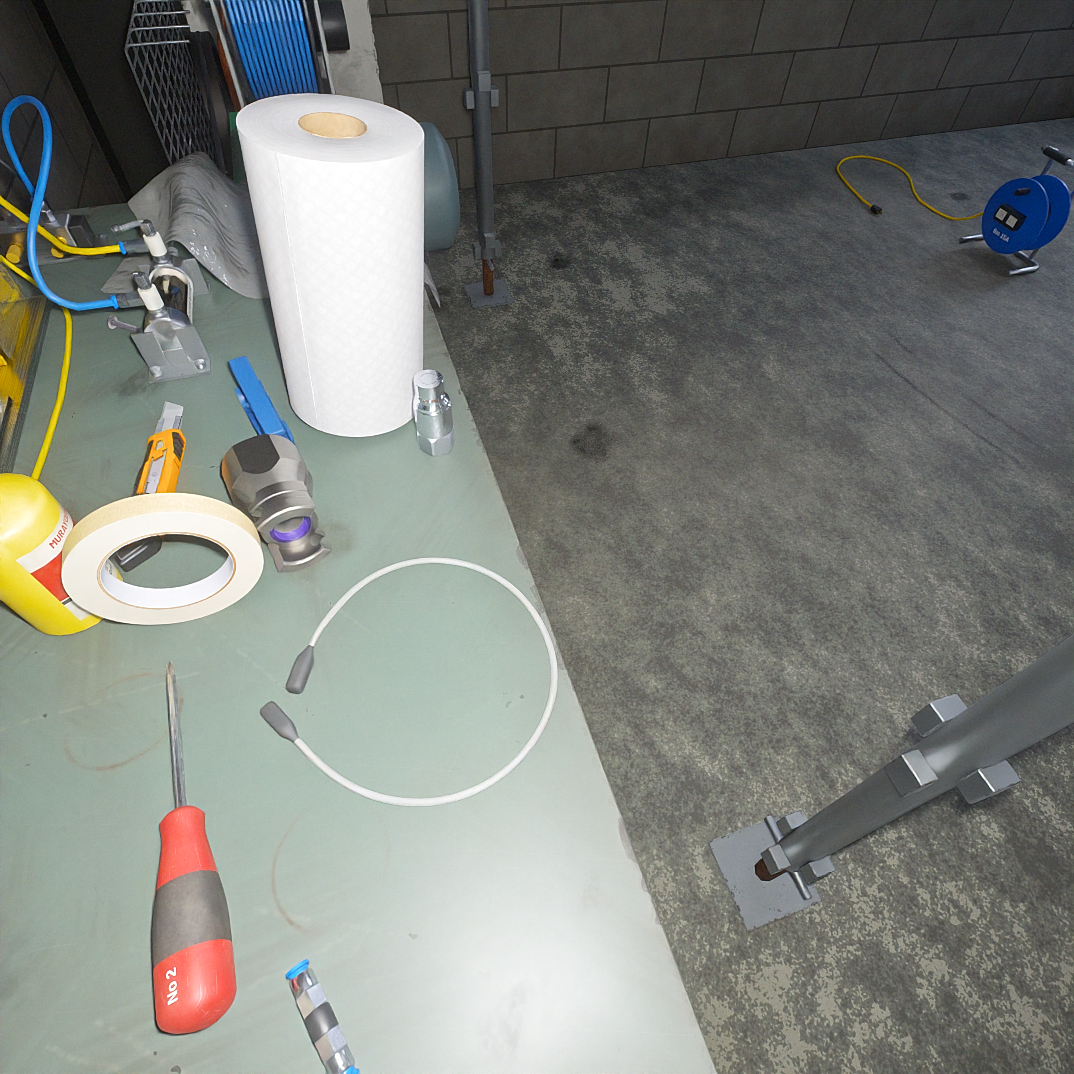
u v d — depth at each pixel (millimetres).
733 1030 990
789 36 2593
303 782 402
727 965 1041
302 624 470
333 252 447
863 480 1710
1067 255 2462
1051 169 2933
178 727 412
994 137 3141
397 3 2134
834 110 2897
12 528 384
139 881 366
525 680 448
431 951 349
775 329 2117
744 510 1635
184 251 776
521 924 358
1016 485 1713
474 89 1698
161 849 362
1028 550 1580
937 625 1442
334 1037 317
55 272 741
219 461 567
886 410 1885
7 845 376
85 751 410
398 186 436
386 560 507
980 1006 1017
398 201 444
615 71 2496
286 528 496
